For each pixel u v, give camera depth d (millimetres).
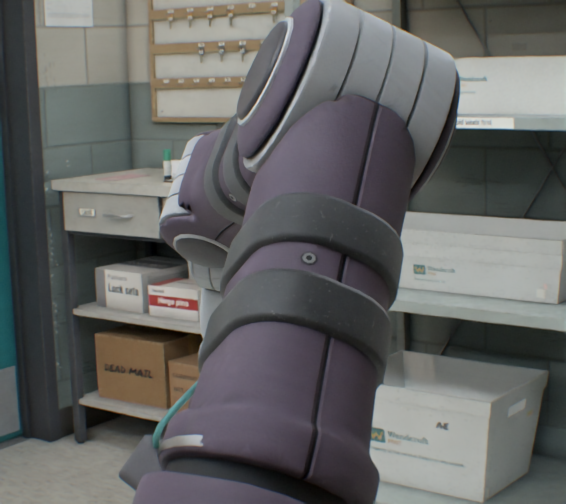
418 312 2870
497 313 2739
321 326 286
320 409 275
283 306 287
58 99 3849
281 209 307
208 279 528
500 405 2947
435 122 338
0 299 3867
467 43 3296
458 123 2723
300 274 292
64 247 3796
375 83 333
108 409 3797
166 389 3723
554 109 2694
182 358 3701
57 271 3908
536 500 3002
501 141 3280
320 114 326
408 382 3430
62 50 3844
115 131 4075
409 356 3426
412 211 3492
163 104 4002
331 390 279
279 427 266
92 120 3982
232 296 301
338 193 311
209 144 466
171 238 486
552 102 2695
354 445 274
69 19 3854
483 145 3316
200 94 3896
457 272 2939
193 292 3578
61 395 3966
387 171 322
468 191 3368
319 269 297
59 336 3938
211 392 285
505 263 2844
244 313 290
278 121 338
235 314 293
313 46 335
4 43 3752
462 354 3464
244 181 407
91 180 3712
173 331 3859
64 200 3746
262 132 338
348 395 281
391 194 320
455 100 345
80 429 3894
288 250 300
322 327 286
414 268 3013
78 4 3880
